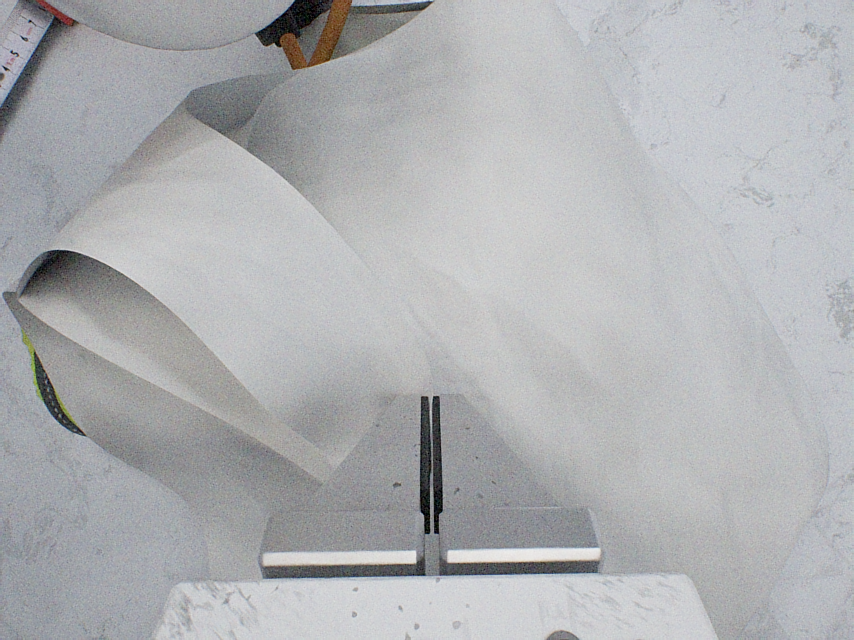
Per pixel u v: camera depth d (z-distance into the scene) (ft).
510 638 0.270
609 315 0.565
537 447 0.587
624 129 0.645
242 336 0.397
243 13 0.394
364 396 0.485
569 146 0.568
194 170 0.438
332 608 0.284
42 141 1.001
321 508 0.366
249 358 0.402
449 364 0.560
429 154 0.585
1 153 1.015
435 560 0.749
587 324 0.558
